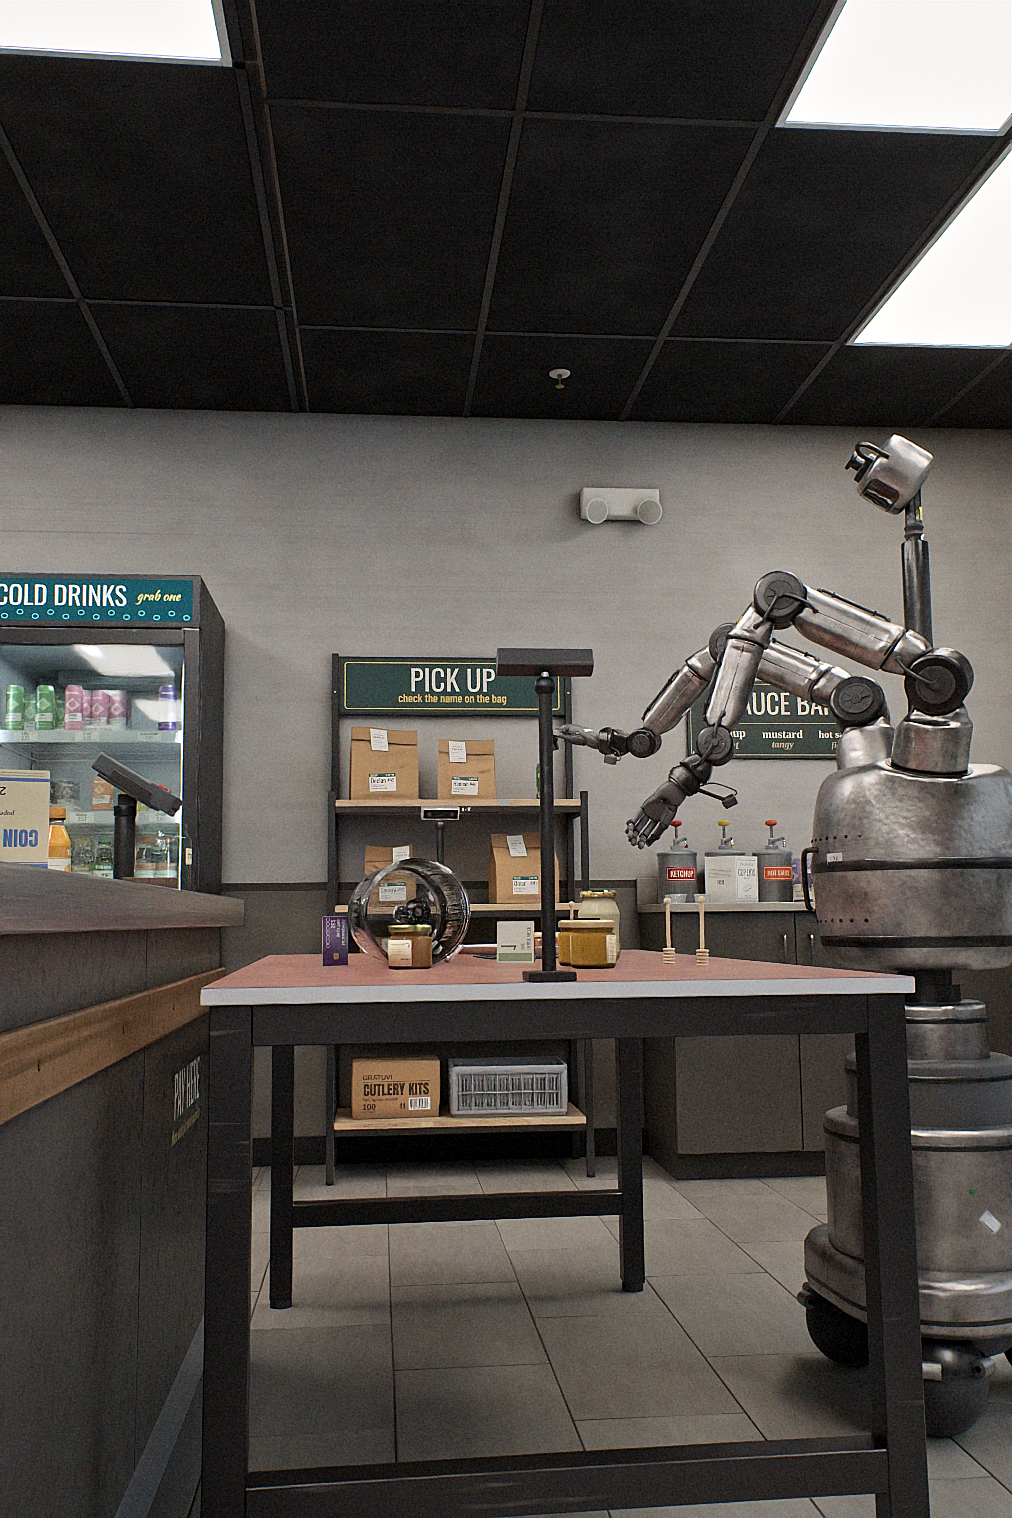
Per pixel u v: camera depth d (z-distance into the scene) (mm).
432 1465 1618
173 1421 2269
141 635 4316
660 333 4548
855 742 2708
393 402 5091
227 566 5091
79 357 4667
